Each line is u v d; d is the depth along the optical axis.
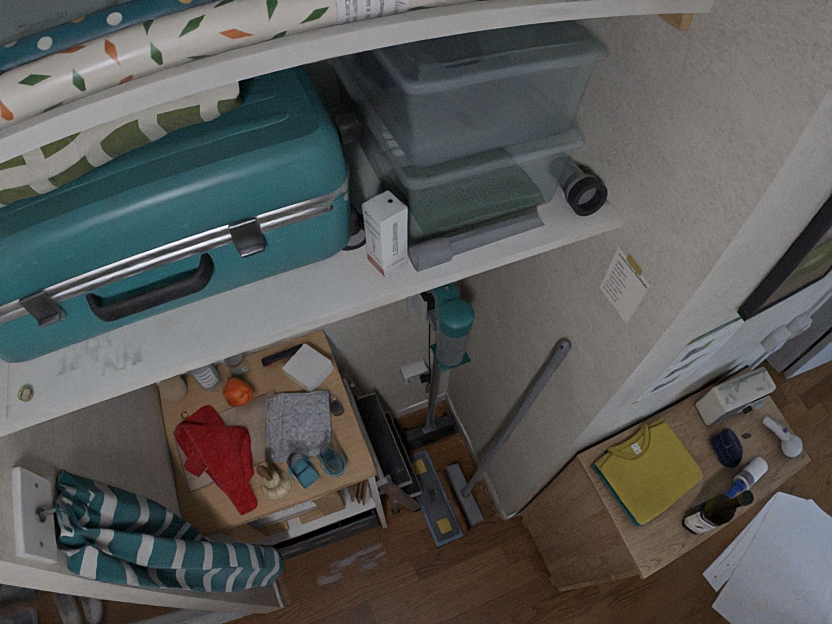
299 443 1.304
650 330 0.789
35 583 0.611
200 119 0.515
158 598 0.950
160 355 0.627
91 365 0.618
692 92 0.542
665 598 1.855
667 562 1.133
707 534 1.165
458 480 2.062
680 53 0.534
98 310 0.526
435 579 1.939
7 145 0.312
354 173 0.813
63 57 0.297
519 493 1.760
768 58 0.423
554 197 0.784
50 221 0.465
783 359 2.371
